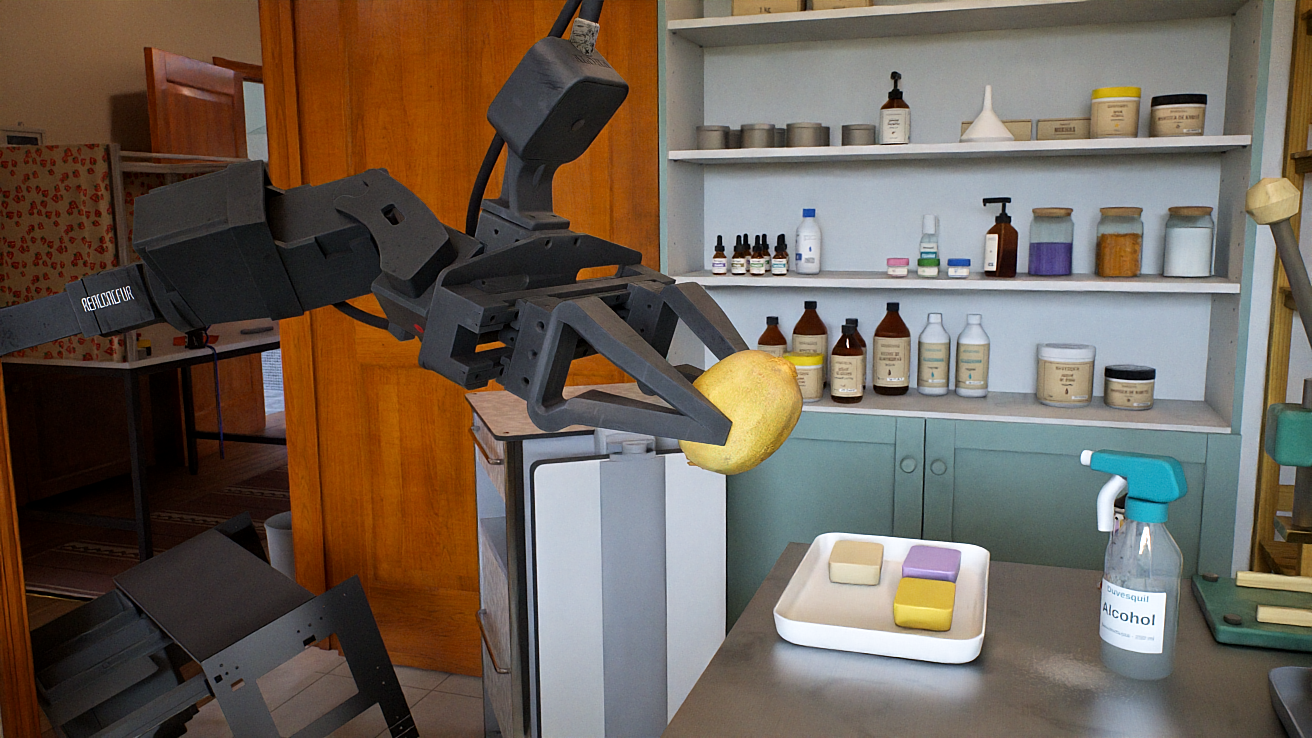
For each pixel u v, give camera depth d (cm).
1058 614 97.2
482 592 225.7
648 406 40.7
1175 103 205.6
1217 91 223.5
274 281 48.9
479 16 253.7
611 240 251.4
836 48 247.4
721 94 257.9
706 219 263.8
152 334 422.3
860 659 87.9
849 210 252.0
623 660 179.9
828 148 222.8
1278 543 227.8
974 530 222.5
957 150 214.5
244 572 231.2
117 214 337.4
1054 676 84.4
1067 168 235.2
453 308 39.4
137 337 357.0
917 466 223.6
